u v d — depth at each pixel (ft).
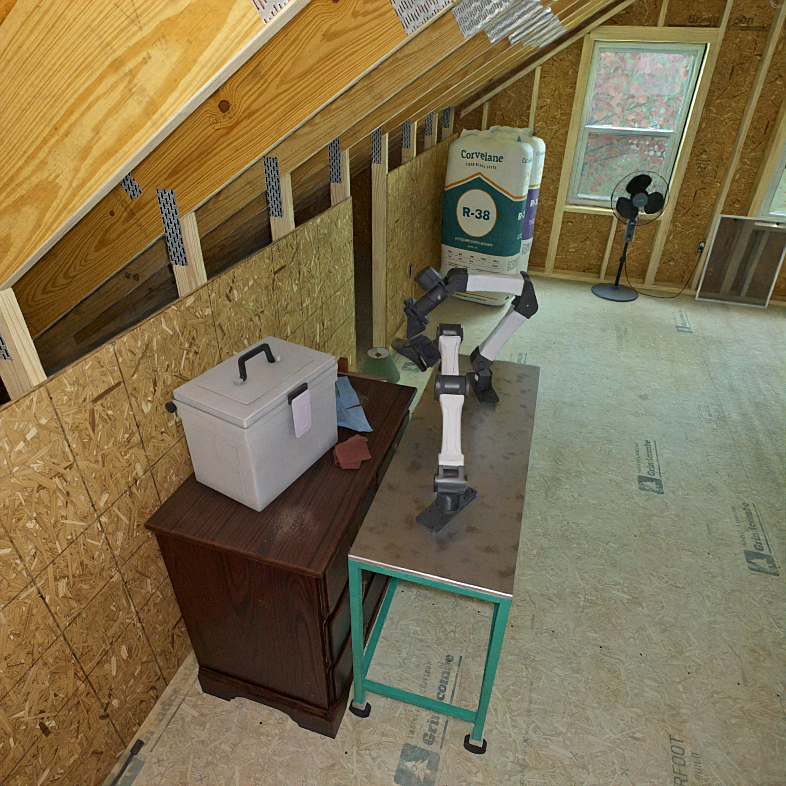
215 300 5.554
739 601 6.986
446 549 4.370
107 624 4.817
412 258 13.034
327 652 4.876
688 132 13.877
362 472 5.006
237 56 2.170
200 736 5.516
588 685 6.033
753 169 14.240
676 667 6.221
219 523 4.442
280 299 6.917
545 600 6.969
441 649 6.377
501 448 5.487
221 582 4.689
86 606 4.525
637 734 5.596
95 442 4.311
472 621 6.697
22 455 3.686
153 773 5.219
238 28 2.106
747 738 5.567
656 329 13.851
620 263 15.357
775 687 6.027
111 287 8.369
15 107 2.595
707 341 13.325
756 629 6.644
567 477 8.990
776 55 12.899
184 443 5.472
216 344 5.712
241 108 4.282
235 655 5.336
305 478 4.923
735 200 14.735
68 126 2.562
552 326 13.890
